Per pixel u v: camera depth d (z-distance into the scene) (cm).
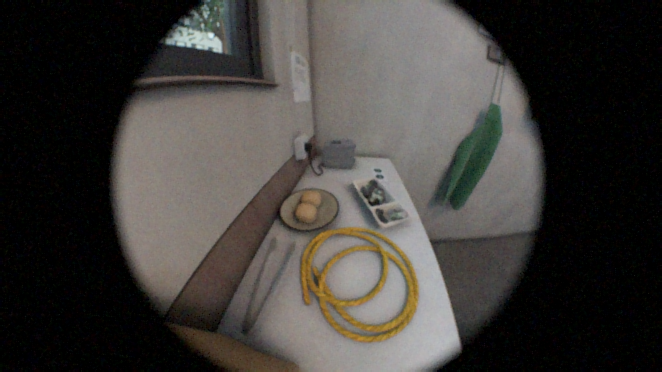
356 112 68.4
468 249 98.0
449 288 74.1
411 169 80.0
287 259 27.2
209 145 17.4
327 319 17.9
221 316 16.6
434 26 36.2
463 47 37.1
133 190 7.4
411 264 25.2
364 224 37.6
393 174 61.2
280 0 23.1
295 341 15.1
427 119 62.3
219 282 18.2
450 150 67.8
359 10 39.8
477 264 82.7
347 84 61.3
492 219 87.9
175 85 10.1
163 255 10.0
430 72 49.3
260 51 28.2
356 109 67.6
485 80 41.6
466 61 40.4
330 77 60.6
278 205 42.1
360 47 50.2
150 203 9.3
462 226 98.6
